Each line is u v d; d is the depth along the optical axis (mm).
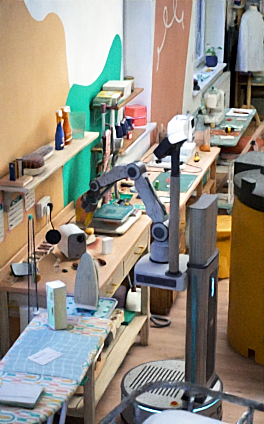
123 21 7666
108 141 5835
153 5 7621
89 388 4829
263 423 5161
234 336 5985
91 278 4373
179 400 4910
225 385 5562
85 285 4391
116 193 6124
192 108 9635
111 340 5612
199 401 4887
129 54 7741
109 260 5093
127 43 7716
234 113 9181
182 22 8791
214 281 4833
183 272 4694
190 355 4831
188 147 7515
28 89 5032
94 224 5562
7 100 4757
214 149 7799
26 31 4933
